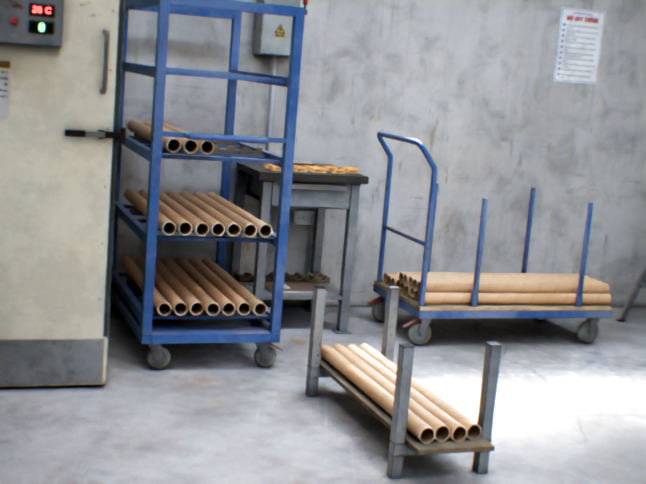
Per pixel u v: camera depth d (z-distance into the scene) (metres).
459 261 6.195
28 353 4.102
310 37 5.651
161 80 4.255
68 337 4.143
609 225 6.493
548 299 5.456
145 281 4.385
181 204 5.032
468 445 3.511
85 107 4.004
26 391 4.108
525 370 4.994
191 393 4.249
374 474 3.562
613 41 6.266
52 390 4.145
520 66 6.094
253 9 4.325
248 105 5.607
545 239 6.361
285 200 4.521
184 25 5.420
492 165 6.151
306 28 5.635
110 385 4.265
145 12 5.344
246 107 5.606
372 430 3.992
